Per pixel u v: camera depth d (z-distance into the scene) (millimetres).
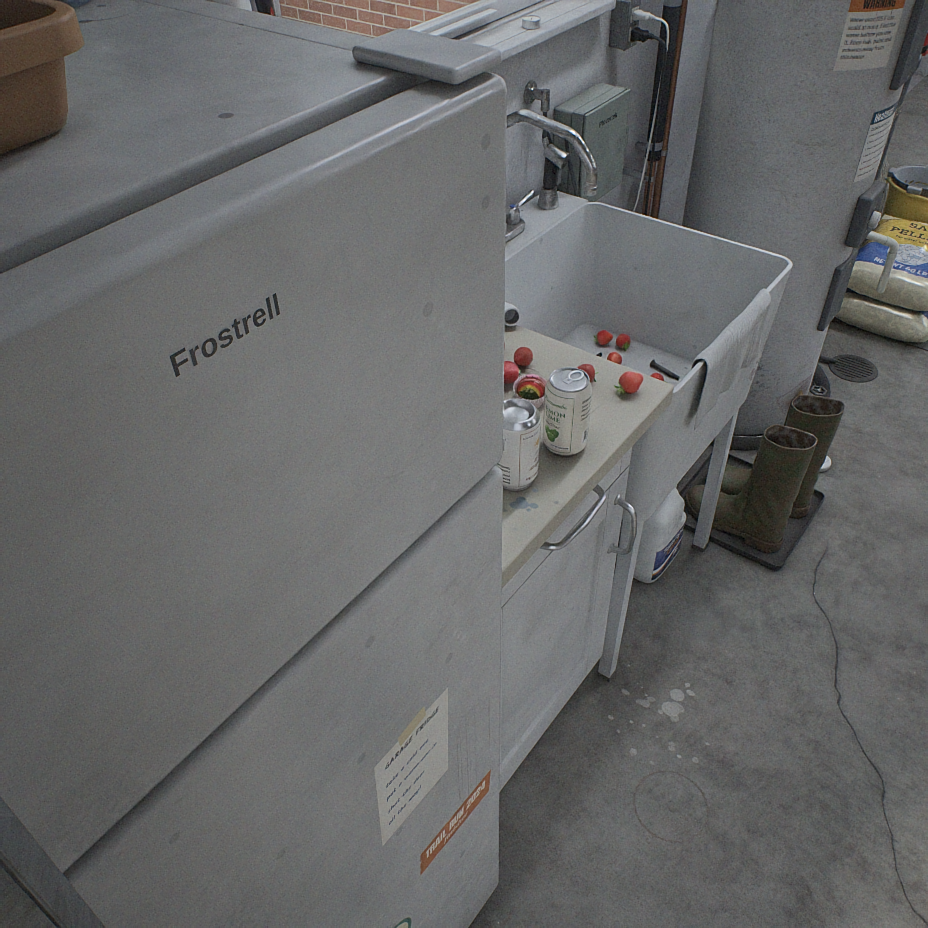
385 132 567
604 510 1489
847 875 1675
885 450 2591
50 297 420
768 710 1945
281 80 629
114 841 626
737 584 2217
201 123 569
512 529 1141
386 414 689
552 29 1737
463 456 824
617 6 1941
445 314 701
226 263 494
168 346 484
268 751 747
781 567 2244
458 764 1167
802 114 1992
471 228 682
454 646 992
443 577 895
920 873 1675
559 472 1222
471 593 971
